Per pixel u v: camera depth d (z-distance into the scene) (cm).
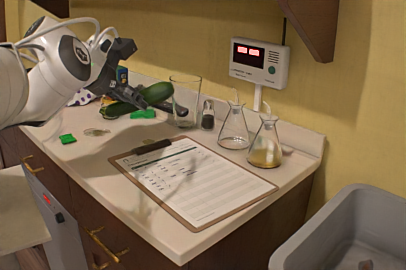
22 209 69.5
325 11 67.2
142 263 67.6
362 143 79.0
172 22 111.8
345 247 68.9
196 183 72.4
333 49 75.2
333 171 86.8
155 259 63.0
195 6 103.0
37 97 58.5
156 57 122.4
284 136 91.0
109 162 79.5
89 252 89.9
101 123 100.0
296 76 86.7
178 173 75.7
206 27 102.5
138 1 120.8
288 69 87.7
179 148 86.6
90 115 105.4
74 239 96.2
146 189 69.7
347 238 70.5
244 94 100.1
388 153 74.7
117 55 78.2
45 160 93.5
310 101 86.0
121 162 78.8
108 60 78.2
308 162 83.2
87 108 110.8
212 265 64.9
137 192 69.1
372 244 68.0
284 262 49.3
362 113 77.0
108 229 74.3
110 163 79.1
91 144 87.4
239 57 91.0
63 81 58.1
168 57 118.0
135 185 71.4
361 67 73.9
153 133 95.0
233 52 92.0
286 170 79.4
